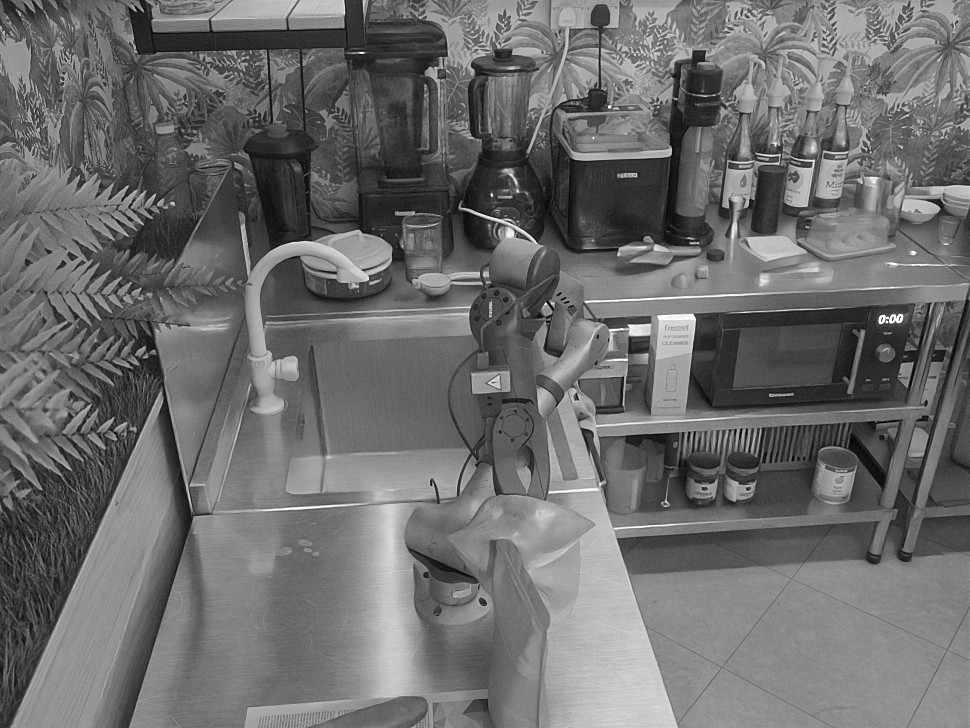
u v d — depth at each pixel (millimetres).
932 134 2557
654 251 2118
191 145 2385
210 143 2387
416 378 1936
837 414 2249
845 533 2626
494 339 1075
